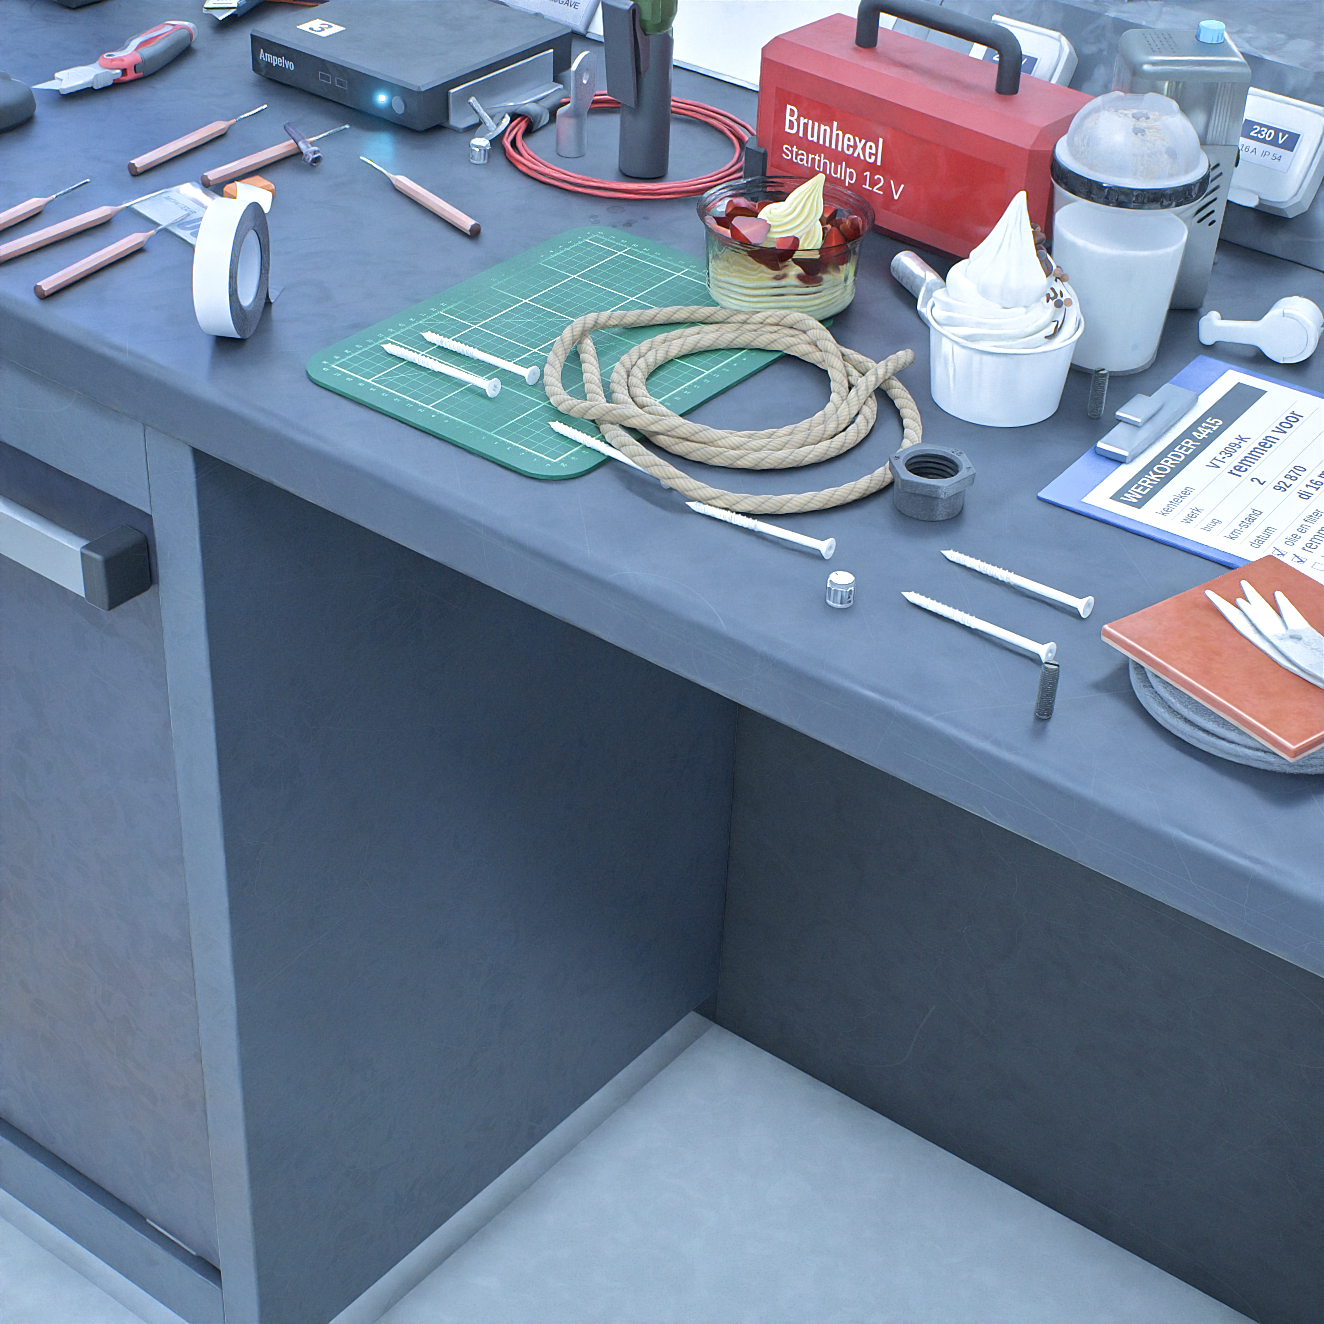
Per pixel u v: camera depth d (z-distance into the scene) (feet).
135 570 5.461
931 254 5.639
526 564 4.588
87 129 6.049
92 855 6.218
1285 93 5.751
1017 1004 7.364
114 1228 6.980
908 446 4.820
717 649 4.369
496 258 5.534
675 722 7.268
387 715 6.079
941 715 4.140
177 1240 6.854
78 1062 6.756
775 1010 8.072
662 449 4.846
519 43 6.279
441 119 6.113
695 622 4.379
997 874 7.184
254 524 5.403
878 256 5.619
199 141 5.972
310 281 5.402
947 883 7.327
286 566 5.546
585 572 4.502
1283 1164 6.980
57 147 5.952
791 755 7.505
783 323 5.206
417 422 4.876
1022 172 5.333
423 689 6.161
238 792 5.716
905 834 7.347
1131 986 7.047
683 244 5.632
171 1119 6.565
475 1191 7.366
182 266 5.439
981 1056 7.558
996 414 4.954
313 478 4.872
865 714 4.212
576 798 6.971
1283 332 5.213
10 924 6.654
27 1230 7.391
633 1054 7.869
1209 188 5.271
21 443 5.543
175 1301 6.940
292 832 5.945
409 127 6.091
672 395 5.009
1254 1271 7.233
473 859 6.653
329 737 5.920
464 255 5.540
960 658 4.280
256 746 5.705
